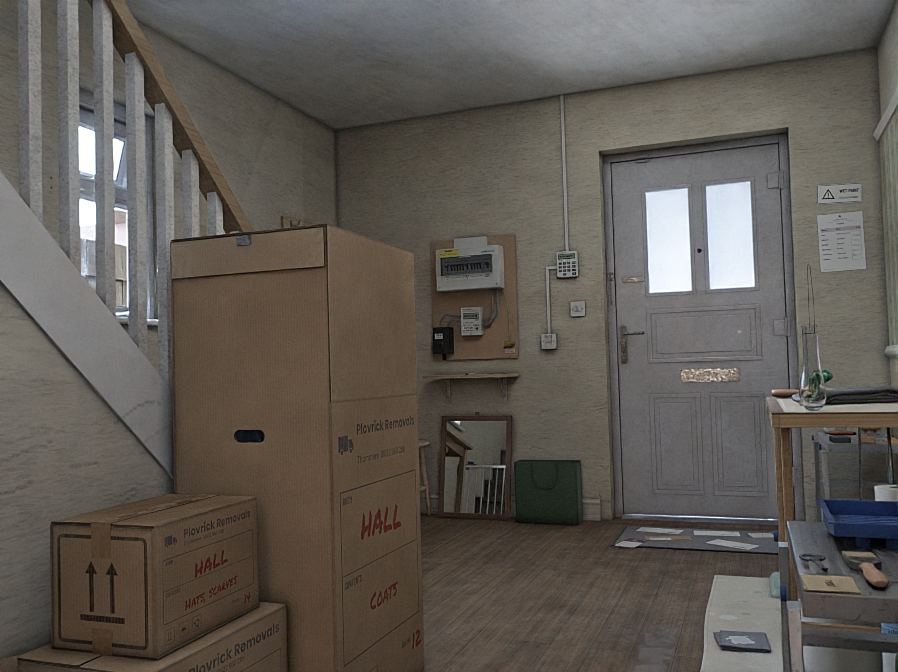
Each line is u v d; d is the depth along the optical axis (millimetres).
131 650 1528
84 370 1770
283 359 1900
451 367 4835
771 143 4335
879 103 4039
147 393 1950
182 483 1997
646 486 4528
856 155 4071
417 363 4916
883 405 2128
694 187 4475
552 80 4385
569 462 4512
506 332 4703
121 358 1875
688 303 4471
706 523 4309
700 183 4464
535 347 4650
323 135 5023
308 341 1877
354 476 1943
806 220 4147
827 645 1729
